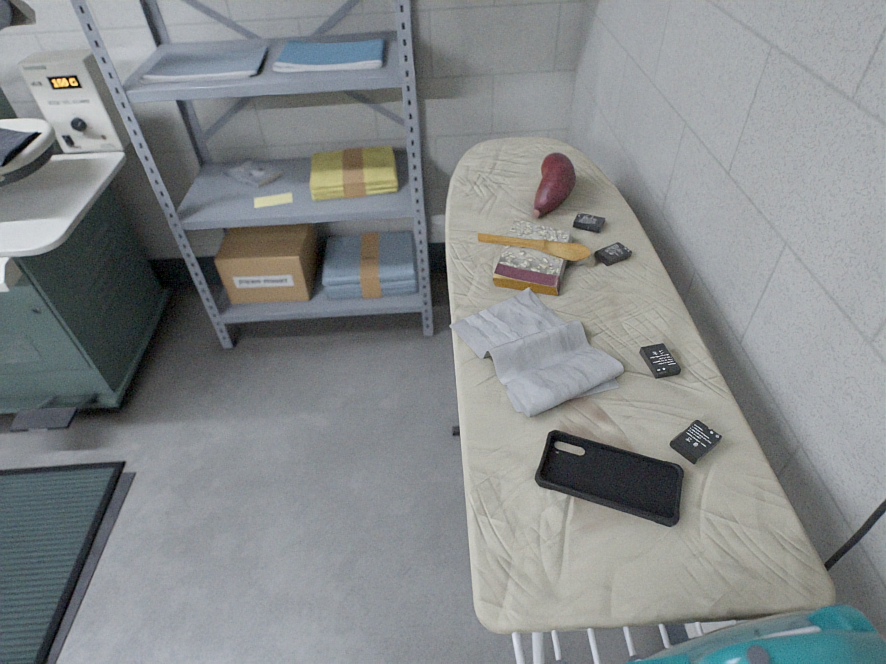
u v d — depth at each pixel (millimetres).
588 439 715
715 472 686
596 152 1698
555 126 2009
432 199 2192
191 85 1494
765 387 878
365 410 1907
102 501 1686
